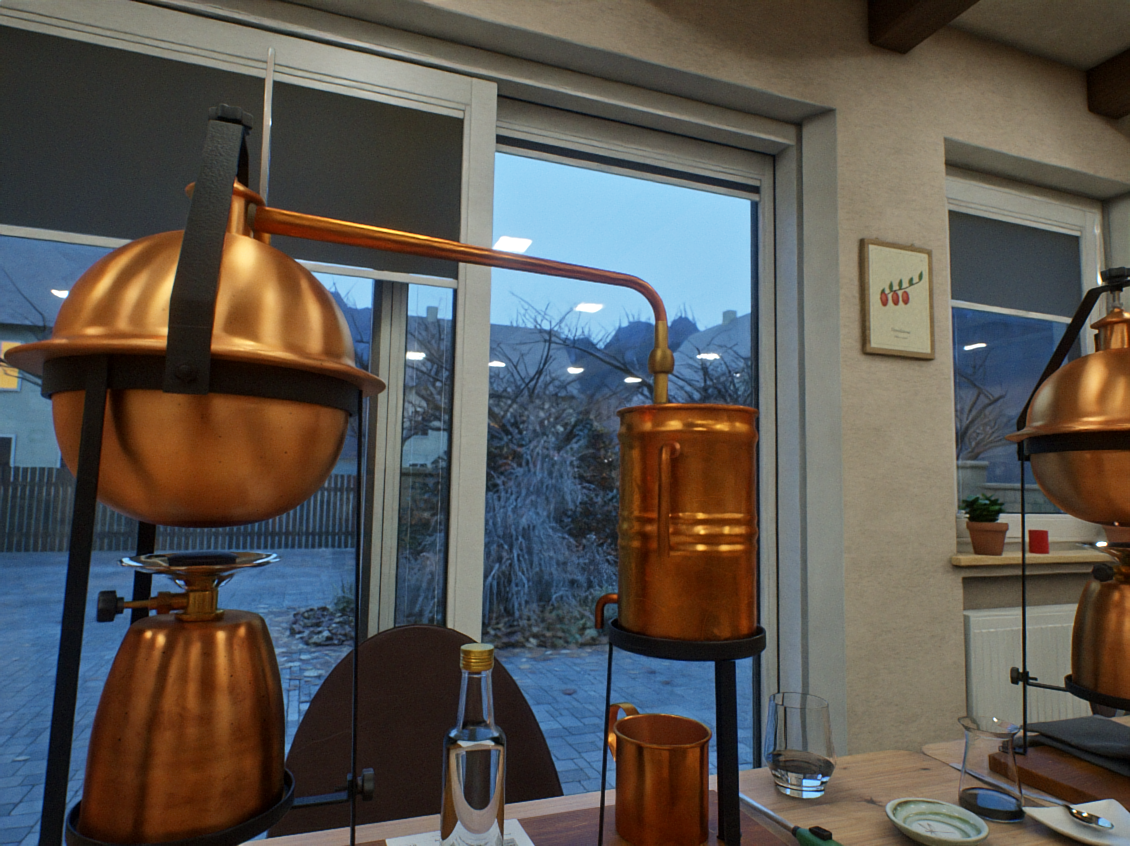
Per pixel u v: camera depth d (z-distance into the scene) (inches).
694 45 79.17
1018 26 93.66
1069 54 99.36
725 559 23.55
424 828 29.34
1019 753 36.88
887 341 84.98
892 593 82.96
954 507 87.45
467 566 71.10
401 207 72.11
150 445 17.80
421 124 73.48
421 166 73.15
